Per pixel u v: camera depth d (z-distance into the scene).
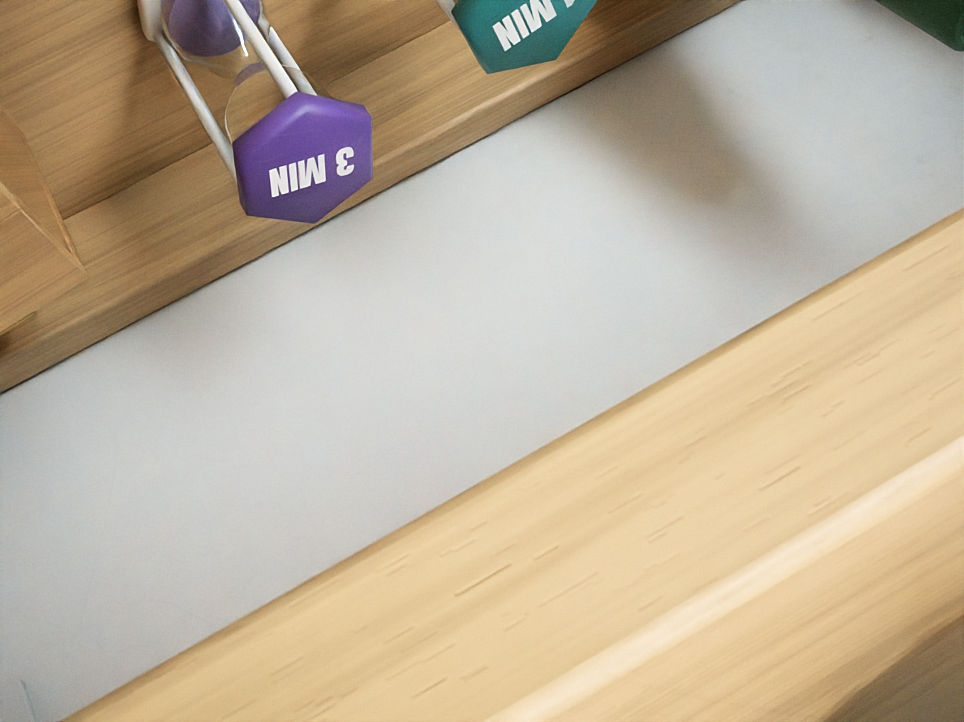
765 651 0.120
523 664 0.107
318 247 0.491
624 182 0.482
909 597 0.130
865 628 0.130
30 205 0.405
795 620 0.118
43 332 0.469
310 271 0.486
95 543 0.439
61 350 0.476
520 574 0.112
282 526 0.430
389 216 0.493
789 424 0.115
